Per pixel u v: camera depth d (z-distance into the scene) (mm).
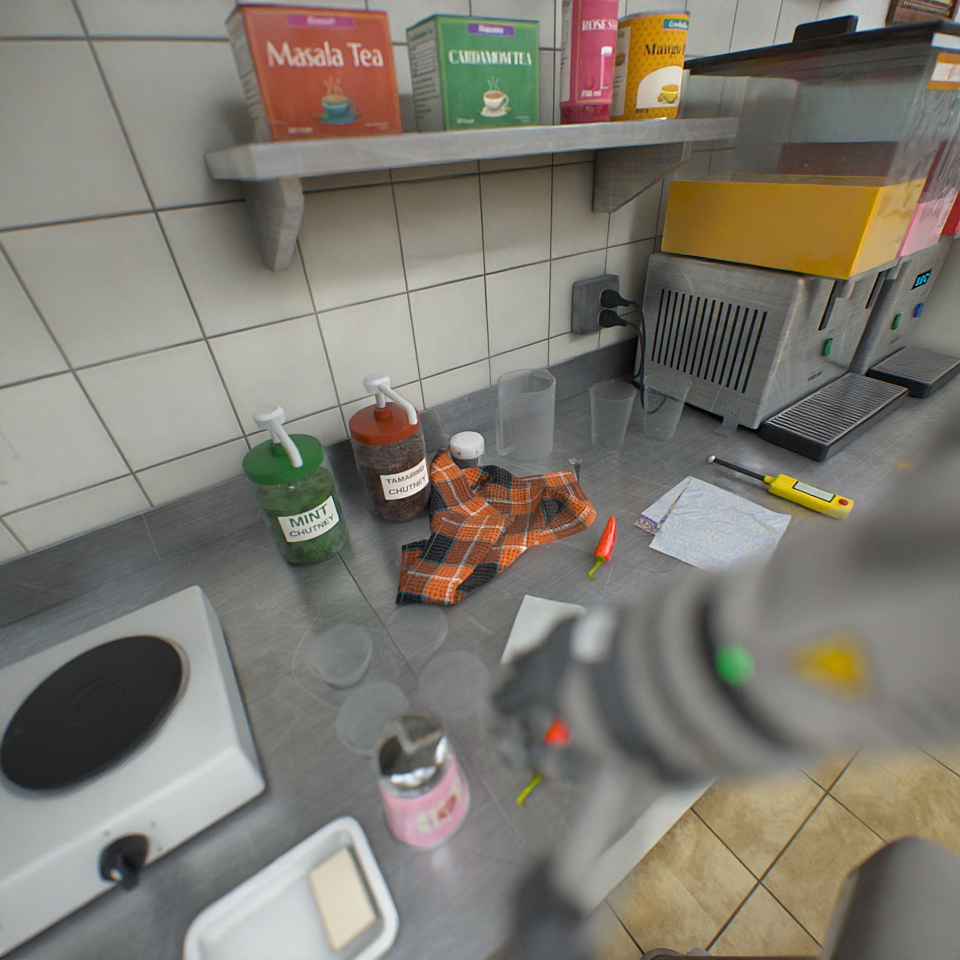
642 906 1022
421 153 448
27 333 514
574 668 161
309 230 628
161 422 631
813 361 886
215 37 492
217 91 513
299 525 637
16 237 475
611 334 1066
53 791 378
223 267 591
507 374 944
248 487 736
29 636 607
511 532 703
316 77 434
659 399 1038
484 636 570
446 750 367
